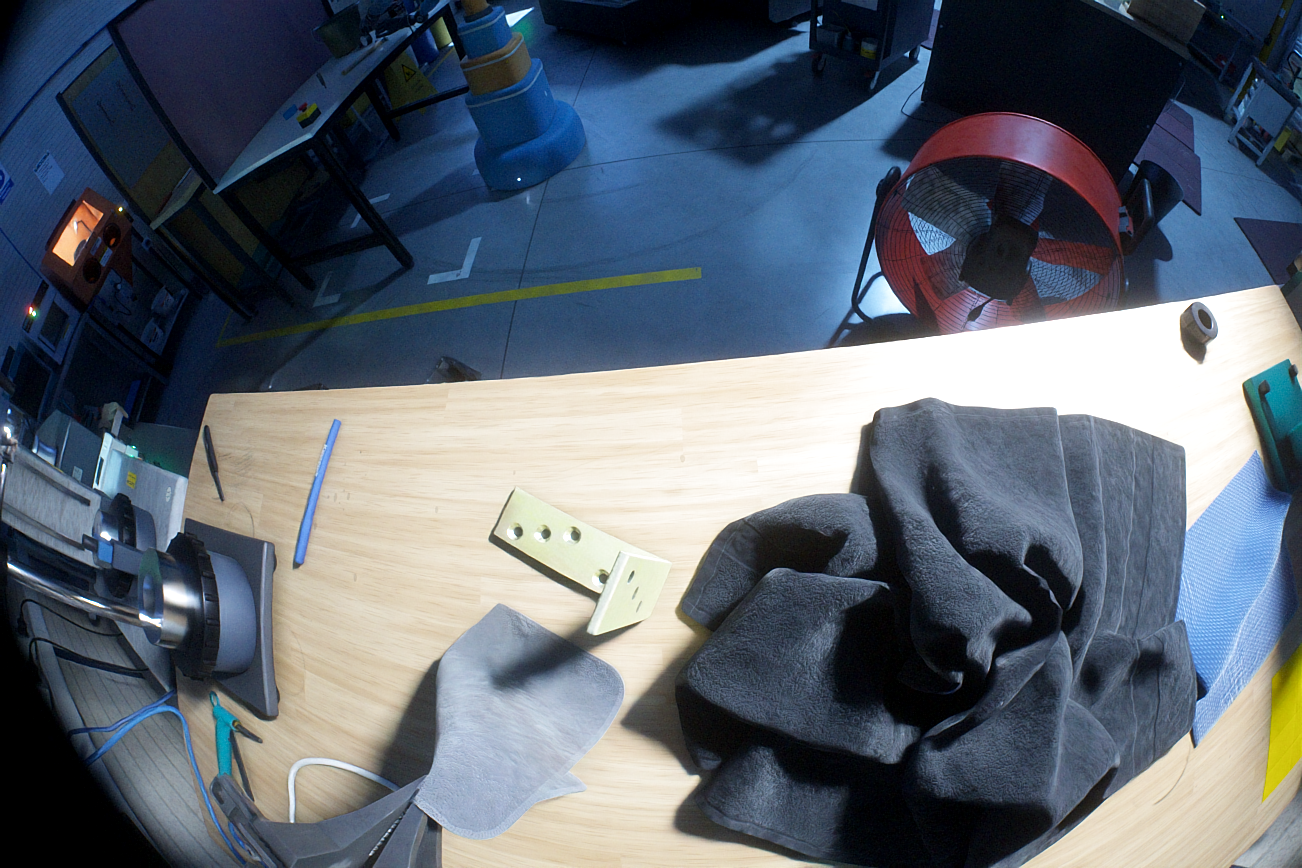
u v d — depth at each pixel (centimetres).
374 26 223.9
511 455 30.7
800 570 25.5
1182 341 32.5
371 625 22.2
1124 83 128.2
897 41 200.6
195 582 13.5
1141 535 23.3
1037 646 16.6
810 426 31.3
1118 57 122.6
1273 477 22.5
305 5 128.1
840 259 155.1
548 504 28.7
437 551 26.3
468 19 132.7
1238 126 210.1
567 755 14.8
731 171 183.7
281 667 17.8
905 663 18.7
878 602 20.8
